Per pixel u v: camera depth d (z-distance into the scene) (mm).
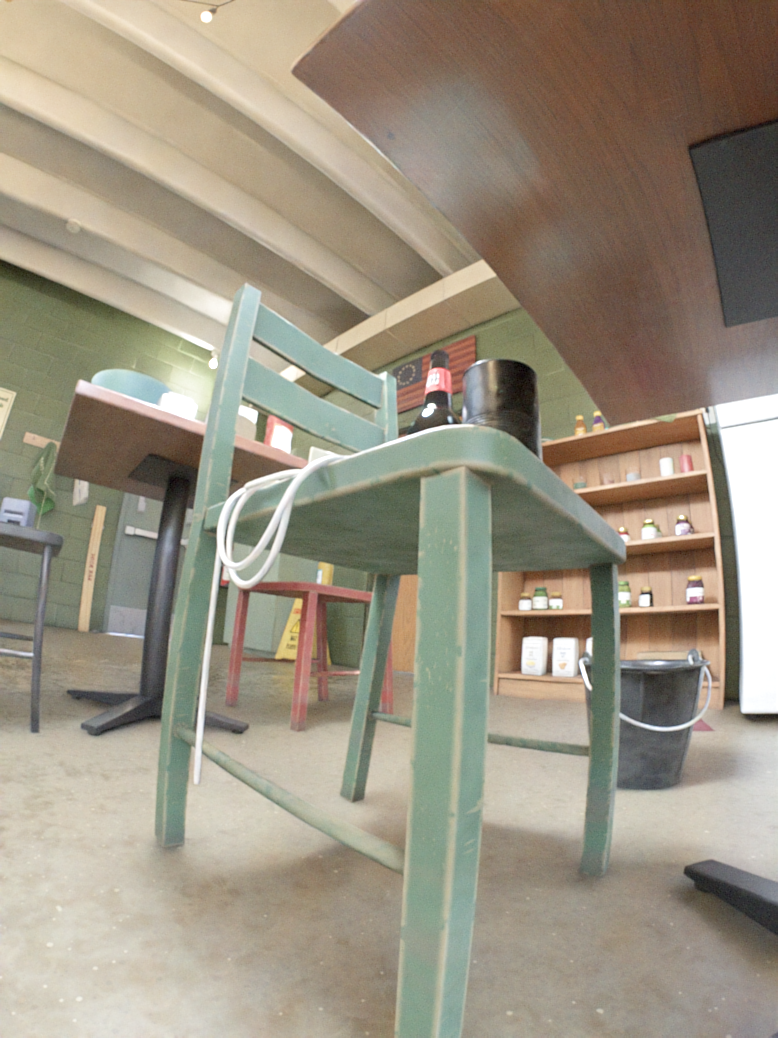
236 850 470
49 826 397
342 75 236
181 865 405
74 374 3410
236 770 363
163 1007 191
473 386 521
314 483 350
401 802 713
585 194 326
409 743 1159
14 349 2959
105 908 287
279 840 519
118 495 3706
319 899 387
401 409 3655
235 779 735
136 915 292
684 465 1875
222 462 541
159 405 903
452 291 3010
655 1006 201
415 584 3268
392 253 3268
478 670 239
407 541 478
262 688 1904
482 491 270
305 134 2032
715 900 328
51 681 1204
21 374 3020
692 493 2005
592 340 543
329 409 754
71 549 3317
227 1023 192
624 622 2119
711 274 383
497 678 2244
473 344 3263
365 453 313
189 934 286
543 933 327
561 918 350
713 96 201
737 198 277
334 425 759
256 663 2980
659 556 2067
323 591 1328
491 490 294
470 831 214
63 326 3312
